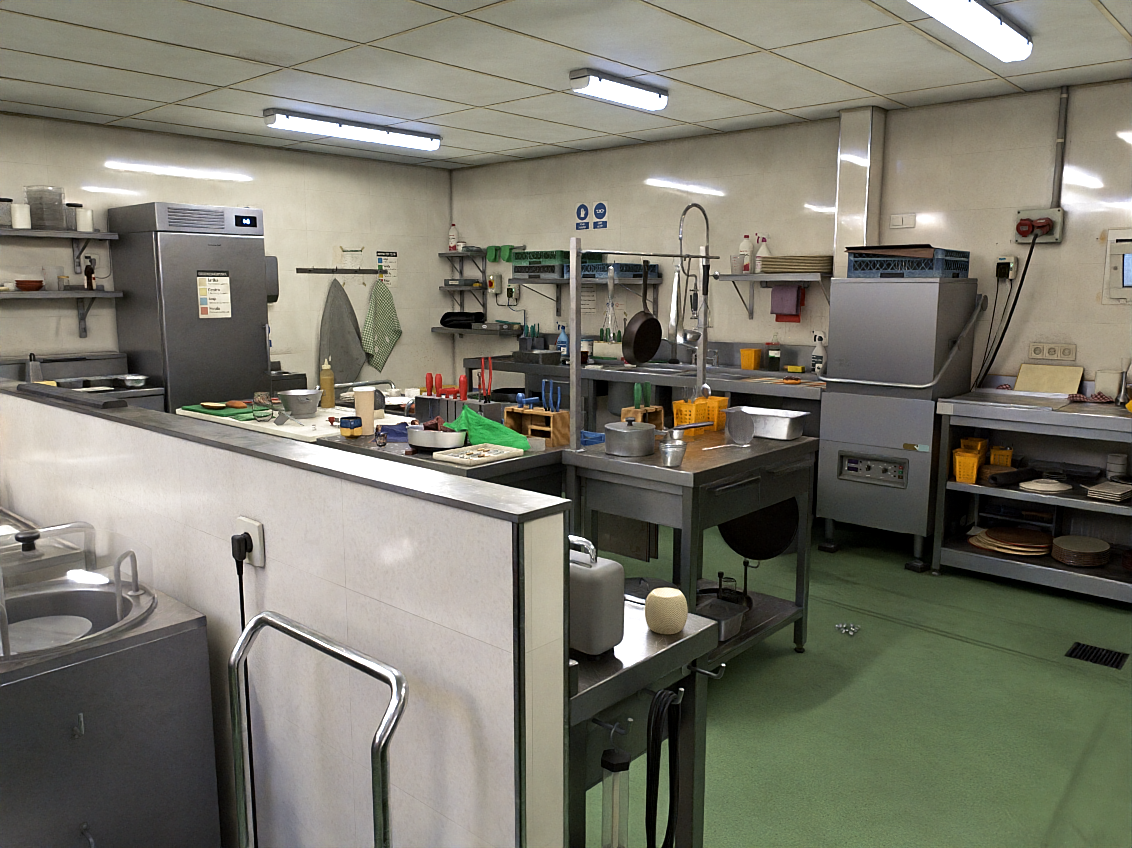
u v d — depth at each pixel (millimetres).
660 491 2974
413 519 1320
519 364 6452
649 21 3447
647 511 3059
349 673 1489
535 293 7279
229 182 6311
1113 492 4042
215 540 1768
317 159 6815
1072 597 4276
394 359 7559
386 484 1349
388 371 7525
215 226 5532
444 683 1315
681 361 6352
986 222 4903
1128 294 4463
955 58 4002
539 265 6514
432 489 1303
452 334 8016
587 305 6915
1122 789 2642
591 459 3136
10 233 5066
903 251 4533
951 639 3766
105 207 5710
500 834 1266
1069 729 3000
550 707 1257
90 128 5596
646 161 6387
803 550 3557
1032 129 4698
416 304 7675
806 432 5189
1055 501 4178
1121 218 4475
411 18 3410
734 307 6037
